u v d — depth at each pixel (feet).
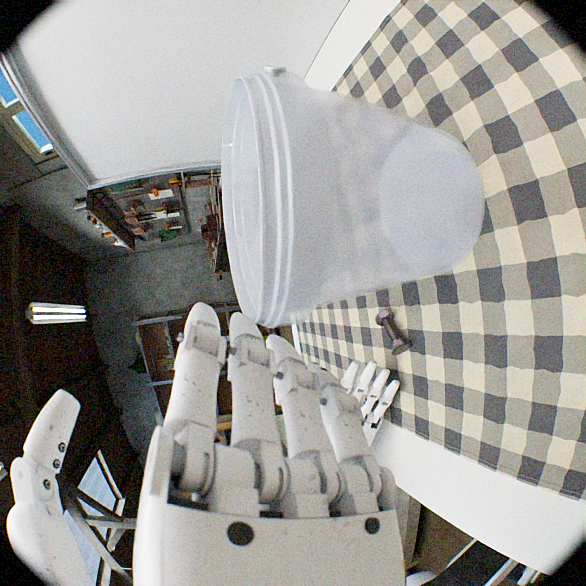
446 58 0.510
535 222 0.453
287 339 12.879
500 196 0.527
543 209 0.423
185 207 8.495
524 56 0.270
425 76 0.611
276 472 0.196
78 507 3.993
